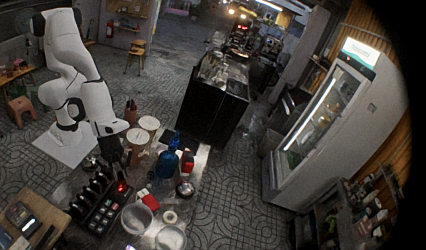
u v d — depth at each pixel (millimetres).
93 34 4231
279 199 1876
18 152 1763
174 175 903
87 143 1063
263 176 2182
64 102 845
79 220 602
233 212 1858
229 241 1615
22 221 431
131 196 774
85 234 614
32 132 2011
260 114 3557
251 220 1822
